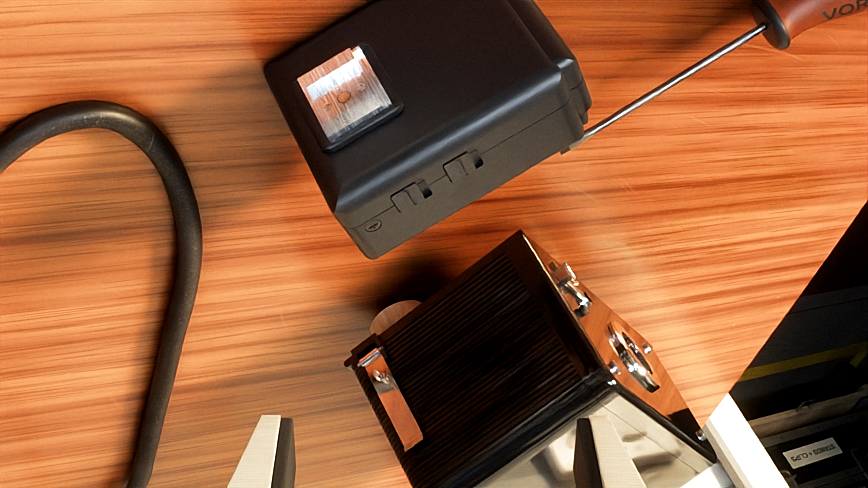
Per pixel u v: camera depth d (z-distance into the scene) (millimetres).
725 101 408
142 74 295
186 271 347
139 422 403
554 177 399
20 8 265
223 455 440
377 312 413
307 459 467
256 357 403
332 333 411
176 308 358
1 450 382
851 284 2813
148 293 357
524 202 402
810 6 355
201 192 335
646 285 477
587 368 356
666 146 413
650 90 386
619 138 398
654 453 396
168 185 319
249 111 320
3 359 350
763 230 485
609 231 437
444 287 387
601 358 356
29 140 286
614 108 385
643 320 498
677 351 533
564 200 411
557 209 413
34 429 381
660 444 393
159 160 310
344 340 418
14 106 285
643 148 408
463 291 383
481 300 380
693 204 448
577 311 372
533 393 361
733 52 389
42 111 288
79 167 308
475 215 396
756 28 362
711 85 398
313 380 428
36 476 401
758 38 389
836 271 2723
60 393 374
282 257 371
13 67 276
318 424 451
